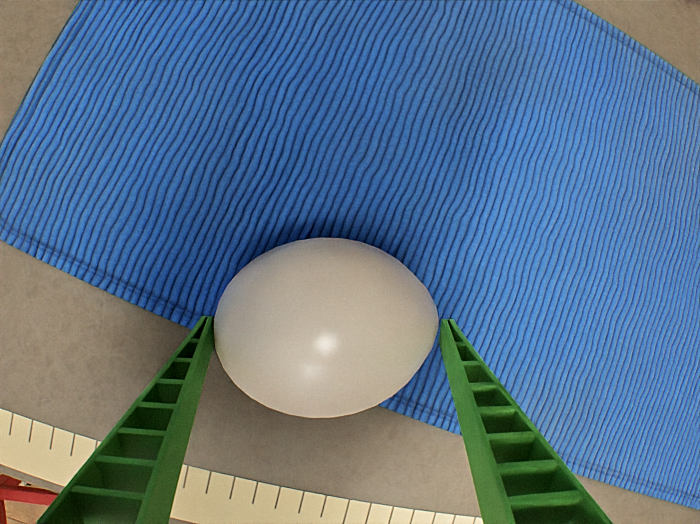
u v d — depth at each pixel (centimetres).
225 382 22.2
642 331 25.3
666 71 26.9
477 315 23.9
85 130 21.8
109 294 21.8
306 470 22.5
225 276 22.3
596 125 25.7
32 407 20.8
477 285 24.0
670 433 25.2
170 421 14.0
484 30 25.1
